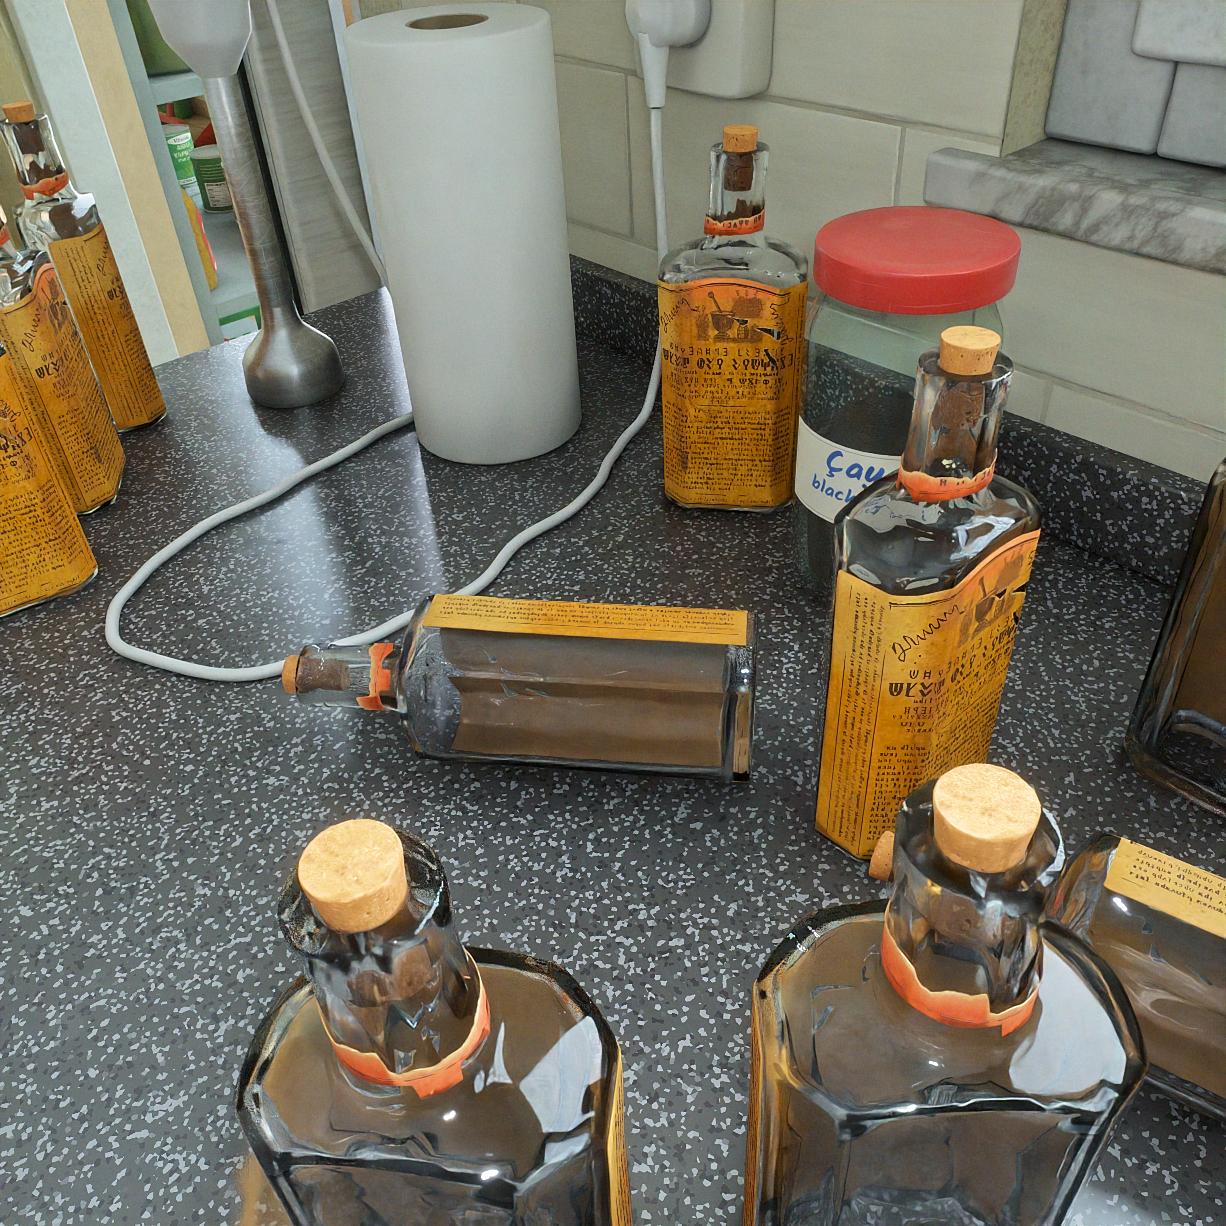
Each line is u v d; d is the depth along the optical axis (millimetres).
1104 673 467
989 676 364
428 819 423
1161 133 470
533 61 523
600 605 409
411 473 635
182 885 404
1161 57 438
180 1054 350
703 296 508
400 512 602
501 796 431
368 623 524
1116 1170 306
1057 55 489
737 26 543
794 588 527
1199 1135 312
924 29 496
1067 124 498
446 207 543
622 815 419
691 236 670
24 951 385
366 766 448
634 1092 332
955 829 166
